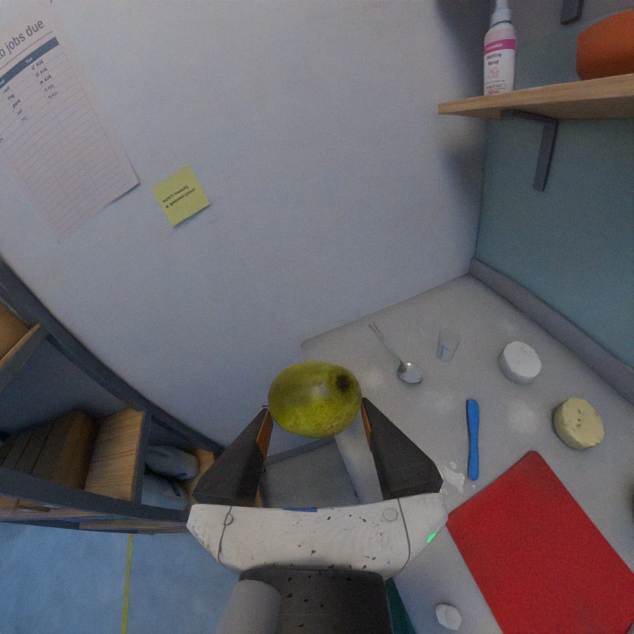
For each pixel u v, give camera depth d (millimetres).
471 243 527
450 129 307
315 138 284
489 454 256
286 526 64
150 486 480
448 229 473
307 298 484
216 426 708
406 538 53
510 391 314
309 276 451
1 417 347
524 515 166
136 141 199
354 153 315
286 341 545
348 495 902
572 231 244
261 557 51
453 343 437
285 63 192
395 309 563
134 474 345
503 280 467
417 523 57
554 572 101
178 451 628
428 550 187
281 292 454
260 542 57
